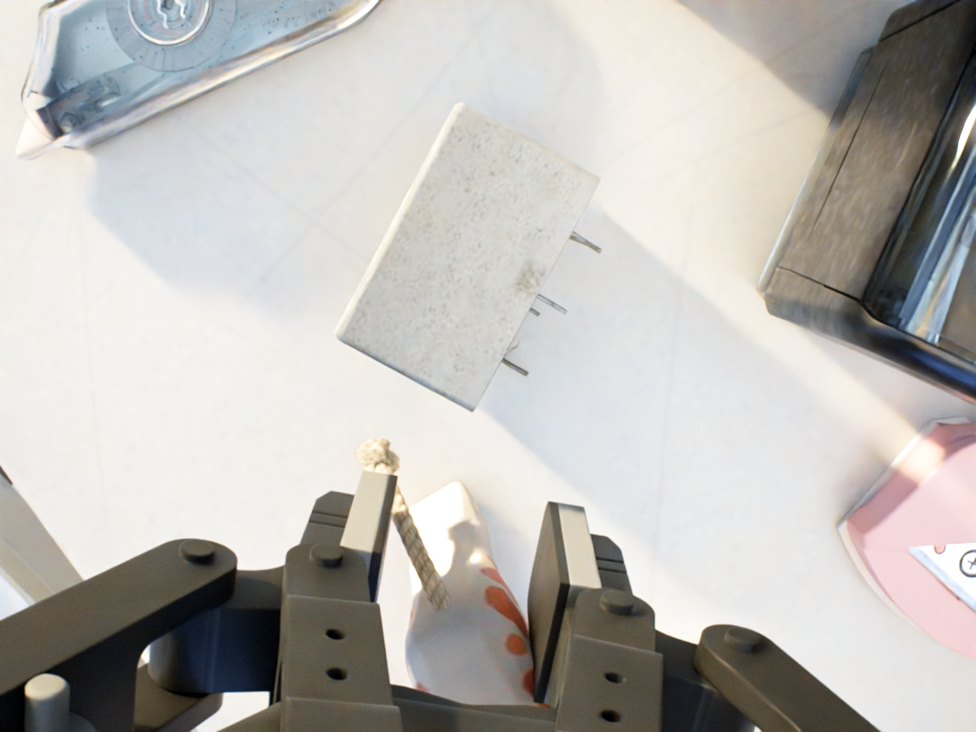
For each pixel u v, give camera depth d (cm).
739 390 25.1
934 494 23.4
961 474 23.2
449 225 18.9
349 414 25.2
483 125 18.7
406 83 24.1
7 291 24.8
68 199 24.5
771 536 25.6
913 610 24.7
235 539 25.6
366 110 24.2
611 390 25.1
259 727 12.4
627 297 24.8
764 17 23.9
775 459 25.3
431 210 18.9
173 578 15.0
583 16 23.9
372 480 20.0
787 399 25.1
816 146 24.3
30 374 25.0
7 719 11.9
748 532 25.6
